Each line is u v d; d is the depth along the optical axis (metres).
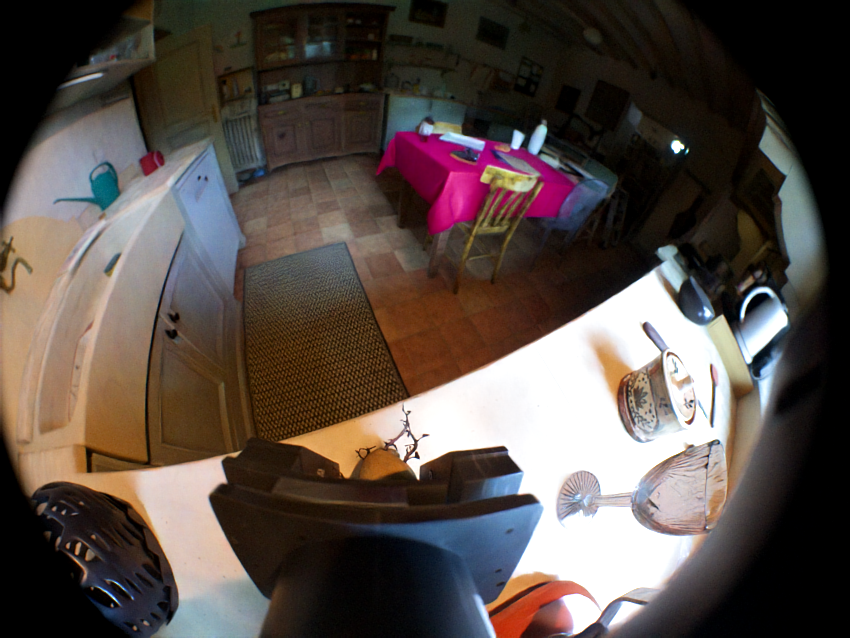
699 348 0.342
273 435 0.912
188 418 0.491
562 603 0.081
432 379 1.181
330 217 1.819
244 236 1.556
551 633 0.059
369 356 1.200
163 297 0.491
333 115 2.040
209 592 0.068
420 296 1.464
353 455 0.185
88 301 0.296
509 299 1.551
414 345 1.273
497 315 1.458
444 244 1.321
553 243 2.083
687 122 0.889
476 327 1.389
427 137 1.101
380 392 1.106
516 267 1.754
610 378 0.258
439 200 0.977
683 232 1.784
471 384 0.236
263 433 0.906
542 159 1.441
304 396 1.039
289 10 0.744
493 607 0.106
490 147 1.302
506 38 1.727
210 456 0.508
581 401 0.236
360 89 1.954
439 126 1.354
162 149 1.063
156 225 0.429
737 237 0.754
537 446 0.204
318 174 2.294
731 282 0.823
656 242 2.291
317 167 2.412
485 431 0.210
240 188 2.075
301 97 1.719
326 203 1.940
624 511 0.154
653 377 0.189
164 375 0.439
